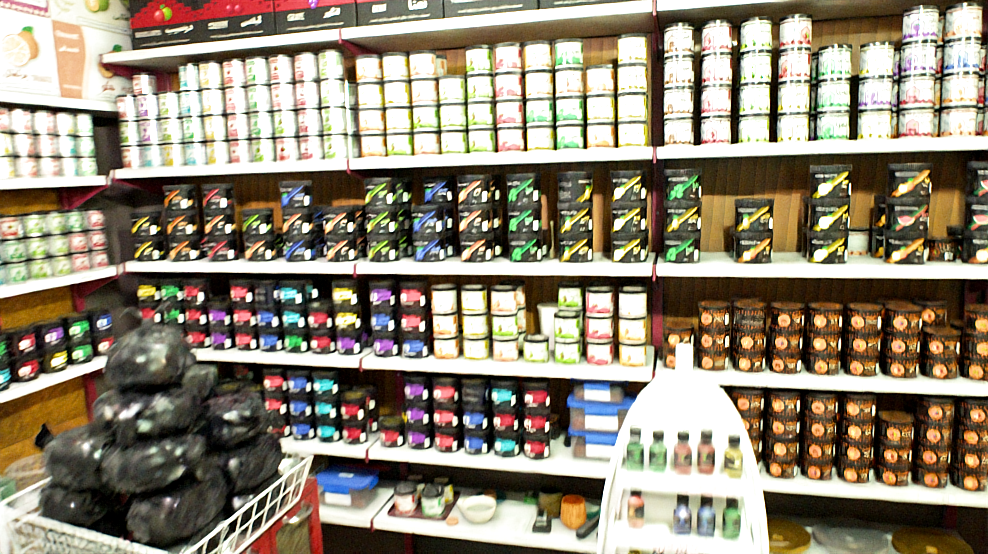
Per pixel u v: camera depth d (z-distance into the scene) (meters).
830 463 1.807
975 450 1.700
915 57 1.604
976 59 1.573
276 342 2.197
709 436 1.158
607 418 1.967
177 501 1.378
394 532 2.513
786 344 1.781
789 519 2.089
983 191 1.615
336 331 2.129
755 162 1.987
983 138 1.575
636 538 1.178
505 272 1.929
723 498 1.203
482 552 2.432
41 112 1.987
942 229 1.888
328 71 1.987
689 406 1.193
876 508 2.058
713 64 1.717
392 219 2.034
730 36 1.711
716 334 1.821
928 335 1.707
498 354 1.994
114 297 2.496
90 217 2.178
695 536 1.188
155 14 2.111
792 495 2.118
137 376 1.413
